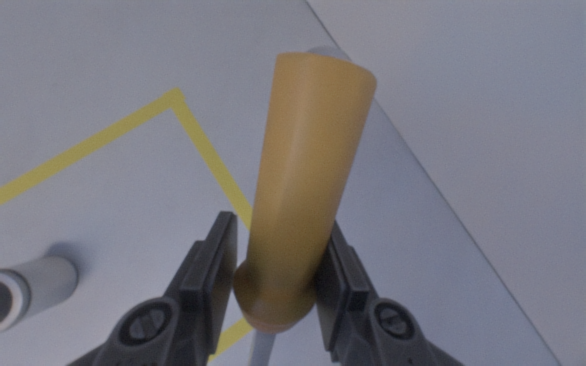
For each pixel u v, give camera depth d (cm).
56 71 29.4
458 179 27.7
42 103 28.8
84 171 28.4
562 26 13.4
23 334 26.0
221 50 31.7
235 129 30.7
